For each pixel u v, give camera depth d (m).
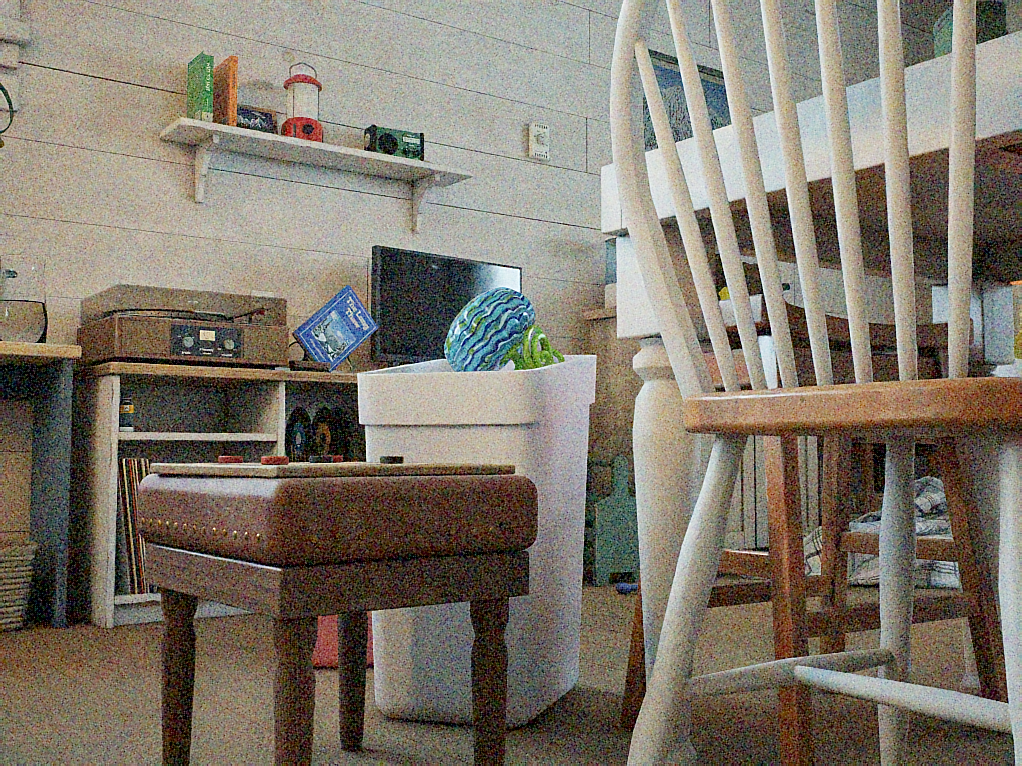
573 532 1.770
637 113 1.090
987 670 1.564
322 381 2.777
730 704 1.727
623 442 3.607
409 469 1.178
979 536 1.587
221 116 2.999
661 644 1.039
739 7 4.403
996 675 1.554
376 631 1.624
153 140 2.982
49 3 2.842
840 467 1.772
